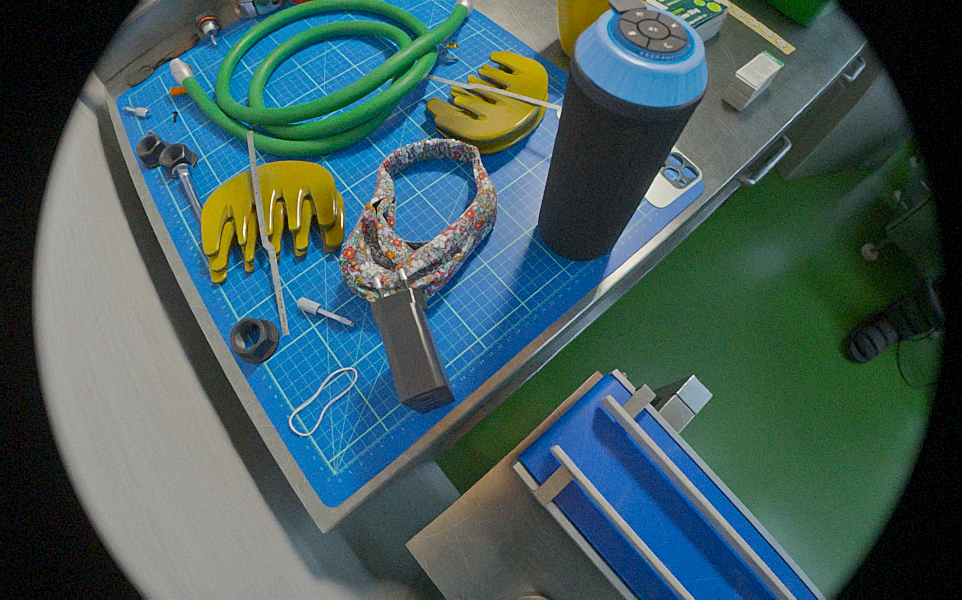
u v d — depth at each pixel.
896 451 1.093
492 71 0.404
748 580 0.263
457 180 0.387
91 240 0.332
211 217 0.345
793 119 0.432
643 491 0.289
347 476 0.290
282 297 0.333
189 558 0.207
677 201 0.380
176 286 0.471
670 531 0.278
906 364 1.202
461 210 0.375
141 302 0.362
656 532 0.278
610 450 0.300
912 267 1.346
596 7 0.376
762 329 1.253
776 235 1.385
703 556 0.271
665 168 0.391
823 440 1.120
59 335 0.217
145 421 0.258
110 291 0.318
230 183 0.357
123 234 0.412
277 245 0.345
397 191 0.382
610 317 1.267
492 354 0.324
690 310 1.277
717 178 0.395
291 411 0.306
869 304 1.287
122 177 0.510
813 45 0.491
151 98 0.440
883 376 1.189
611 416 0.309
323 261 0.354
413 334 0.242
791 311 1.276
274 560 0.283
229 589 0.218
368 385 0.315
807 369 1.203
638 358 1.219
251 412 0.308
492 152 0.393
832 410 1.153
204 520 0.245
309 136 0.383
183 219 0.372
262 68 0.429
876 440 1.112
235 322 0.333
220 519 0.262
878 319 1.171
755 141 0.415
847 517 1.029
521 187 0.384
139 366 0.294
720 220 1.404
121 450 0.216
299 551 0.323
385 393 0.312
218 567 0.224
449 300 0.341
